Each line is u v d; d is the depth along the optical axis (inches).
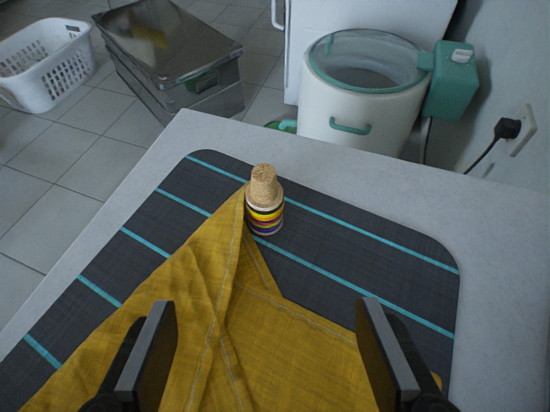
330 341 8.61
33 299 9.96
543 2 24.51
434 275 9.70
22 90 60.16
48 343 9.02
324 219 11.23
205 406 7.76
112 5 102.58
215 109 58.14
